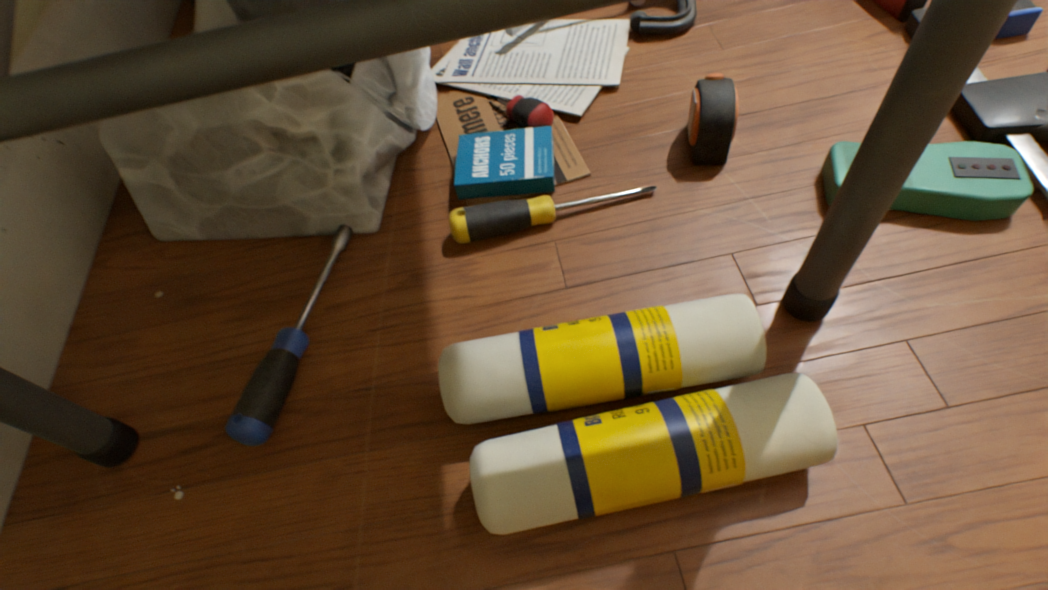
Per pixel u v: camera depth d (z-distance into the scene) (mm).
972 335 426
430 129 646
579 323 412
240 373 498
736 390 371
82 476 464
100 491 455
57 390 516
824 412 349
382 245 558
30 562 430
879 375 419
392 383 472
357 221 557
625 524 387
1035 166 484
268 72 213
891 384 414
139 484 453
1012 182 460
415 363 479
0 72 219
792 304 442
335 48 209
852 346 434
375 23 205
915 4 615
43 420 396
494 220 520
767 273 480
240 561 409
